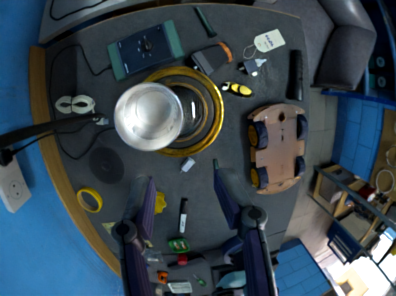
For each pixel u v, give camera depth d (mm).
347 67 478
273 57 327
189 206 434
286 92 360
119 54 258
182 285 600
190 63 315
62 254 251
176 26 282
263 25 297
